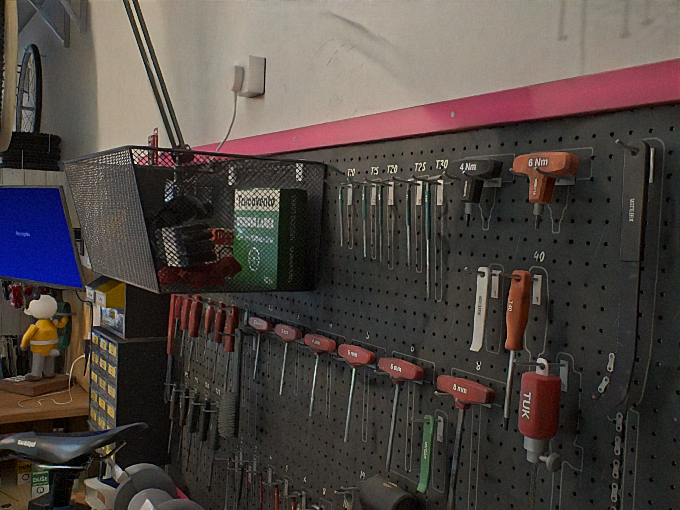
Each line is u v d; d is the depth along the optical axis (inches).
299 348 57.18
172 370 81.80
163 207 47.89
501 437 38.36
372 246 48.86
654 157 30.86
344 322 51.61
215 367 67.53
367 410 49.04
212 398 72.28
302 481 56.57
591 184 33.61
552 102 34.92
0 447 47.00
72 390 119.61
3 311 157.19
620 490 30.89
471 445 40.32
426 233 42.42
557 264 35.27
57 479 46.01
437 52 44.50
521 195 37.31
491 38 40.52
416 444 44.49
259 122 65.74
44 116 156.31
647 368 31.05
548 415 33.24
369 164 49.12
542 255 36.08
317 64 56.95
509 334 35.50
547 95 35.19
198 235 49.46
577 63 35.44
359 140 49.18
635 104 31.04
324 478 53.74
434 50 44.75
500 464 38.41
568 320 34.67
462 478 40.92
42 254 114.61
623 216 30.90
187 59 81.76
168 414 81.86
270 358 61.47
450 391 39.86
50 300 117.41
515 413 37.52
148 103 93.87
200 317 72.20
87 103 122.65
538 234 36.32
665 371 30.33
